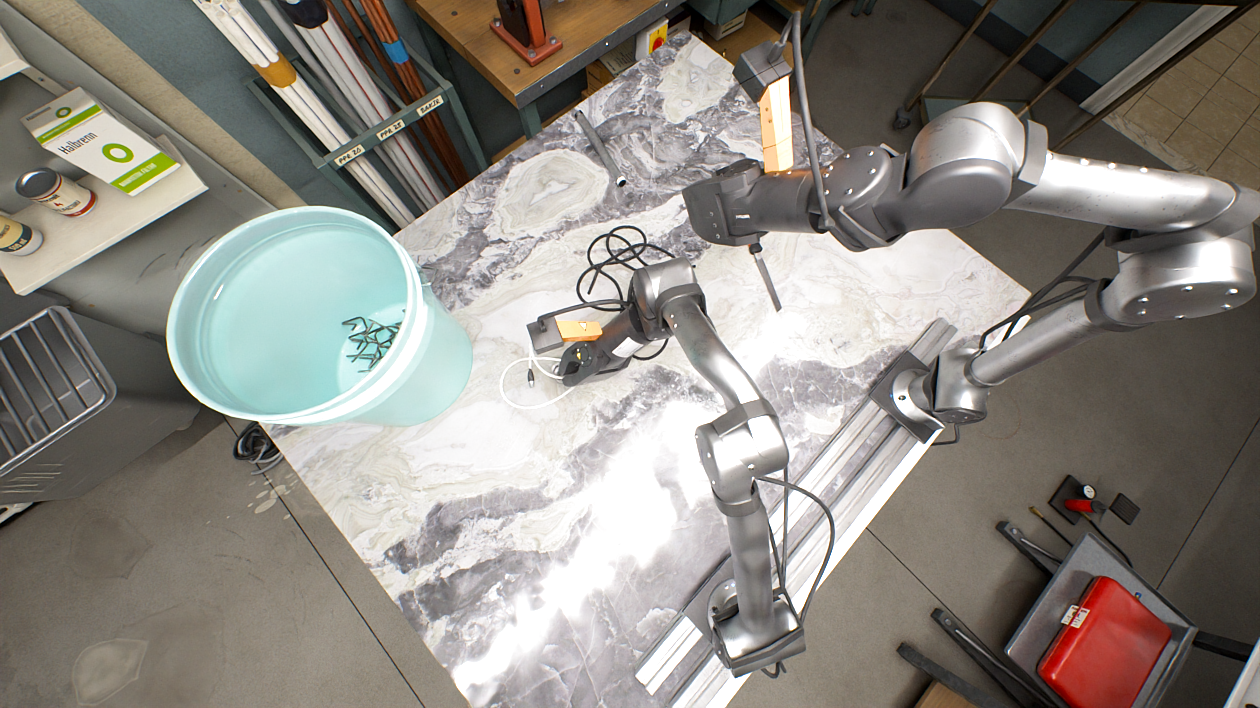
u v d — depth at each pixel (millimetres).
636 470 746
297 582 1442
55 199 876
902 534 1559
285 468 1545
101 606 1402
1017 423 1695
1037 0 2057
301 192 1339
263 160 1200
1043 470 1645
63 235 909
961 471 1632
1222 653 1165
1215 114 2207
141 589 1420
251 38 732
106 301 1169
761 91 389
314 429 746
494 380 783
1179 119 2188
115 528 1469
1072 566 1266
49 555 1439
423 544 700
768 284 854
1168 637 1166
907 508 1586
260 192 1254
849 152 353
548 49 958
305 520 1498
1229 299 309
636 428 767
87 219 922
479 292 832
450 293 829
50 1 776
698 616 643
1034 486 1626
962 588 1514
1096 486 1635
